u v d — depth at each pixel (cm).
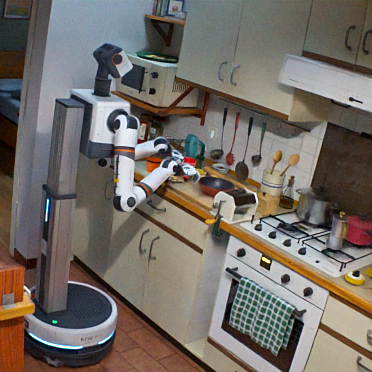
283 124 312.1
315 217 273.2
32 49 338.1
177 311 303.7
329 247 248.2
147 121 384.6
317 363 235.3
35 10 330.4
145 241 319.3
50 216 262.6
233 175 342.8
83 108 250.8
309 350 238.2
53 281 272.0
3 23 656.7
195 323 301.5
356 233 256.6
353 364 221.1
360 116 274.7
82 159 362.5
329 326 229.5
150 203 312.9
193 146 339.6
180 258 297.9
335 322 227.1
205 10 303.5
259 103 281.4
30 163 350.0
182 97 337.6
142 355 304.2
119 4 347.8
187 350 309.8
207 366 298.4
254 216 279.7
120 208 245.8
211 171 331.8
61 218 262.1
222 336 278.9
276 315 242.4
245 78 286.7
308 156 301.2
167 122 385.5
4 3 646.1
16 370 177.1
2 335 168.7
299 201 279.9
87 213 363.4
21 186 363.0
